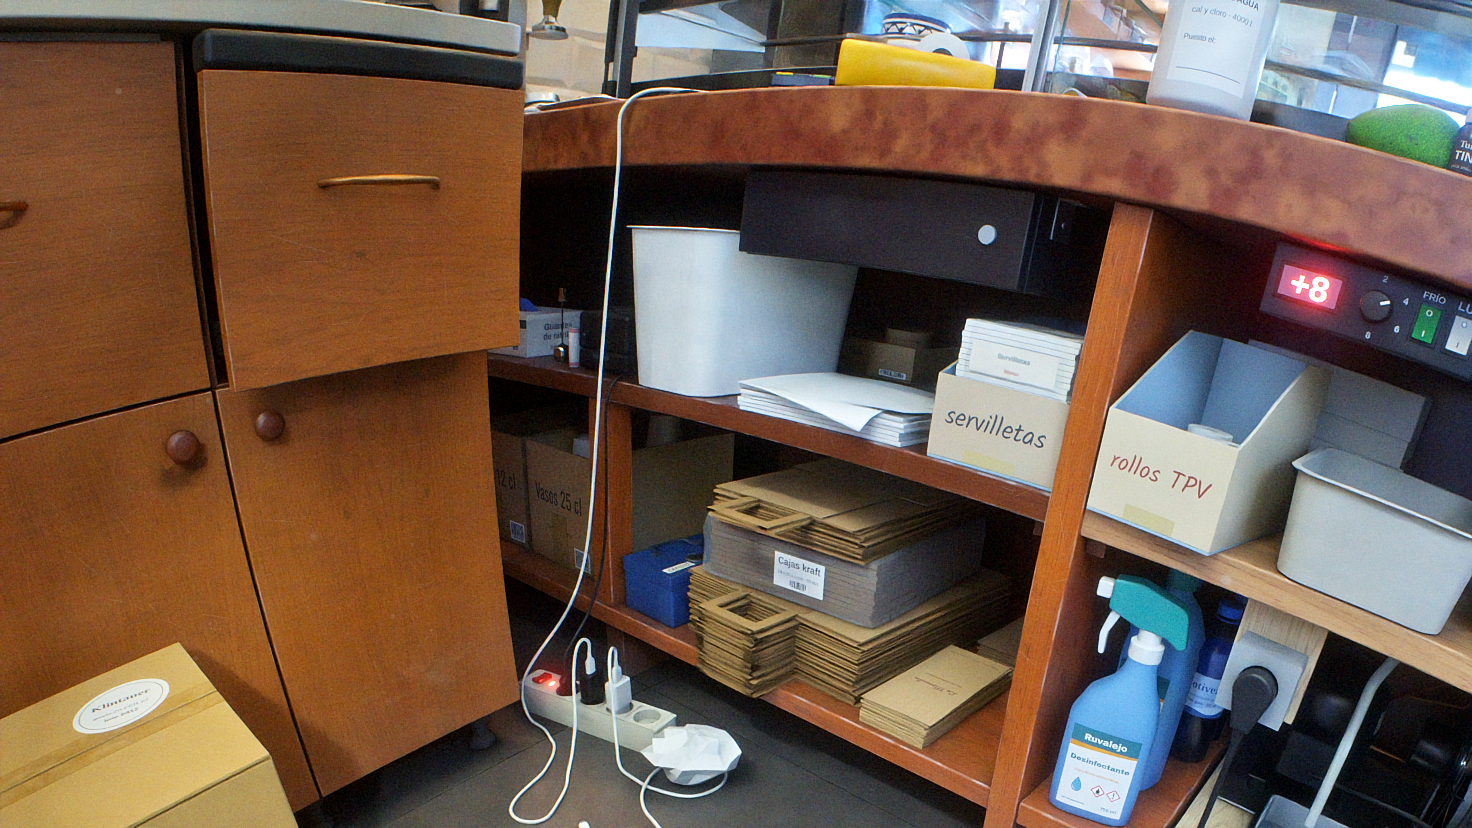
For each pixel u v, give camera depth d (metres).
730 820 0.993
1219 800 1.045
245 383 0.452
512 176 0.564
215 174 0.347
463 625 0.838
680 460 1.205
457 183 0.523
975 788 0.943
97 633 0.453
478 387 0.714
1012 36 0.922
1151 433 0.648
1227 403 0.787
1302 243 0.534
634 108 0.662
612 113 0.675
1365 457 0.873
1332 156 0.464
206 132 0.324
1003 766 0.901
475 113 0.496
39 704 0.398
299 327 0.470
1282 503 0.775
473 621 0.850
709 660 0.994
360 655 0.725
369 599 0.709
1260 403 0.768
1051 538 0.746
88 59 0.249
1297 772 0.994
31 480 0.357
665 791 1.002
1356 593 0.647
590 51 1.053
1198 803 1.028
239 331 0.427
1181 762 1.066
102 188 0.308
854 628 0.988
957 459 0.759
